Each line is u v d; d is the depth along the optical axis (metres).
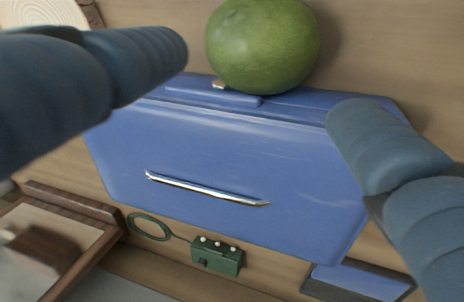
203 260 0.450
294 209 0.211
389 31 0.182
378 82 0.205
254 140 0.181
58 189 0.546
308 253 0.242
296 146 0.172
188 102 0.195
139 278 0.540
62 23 0.255
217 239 0.449
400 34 0.181
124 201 0.306
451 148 0.217
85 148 0.415
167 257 0.576
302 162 0.179
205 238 0.457
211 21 0.167
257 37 0.150
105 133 0.236
